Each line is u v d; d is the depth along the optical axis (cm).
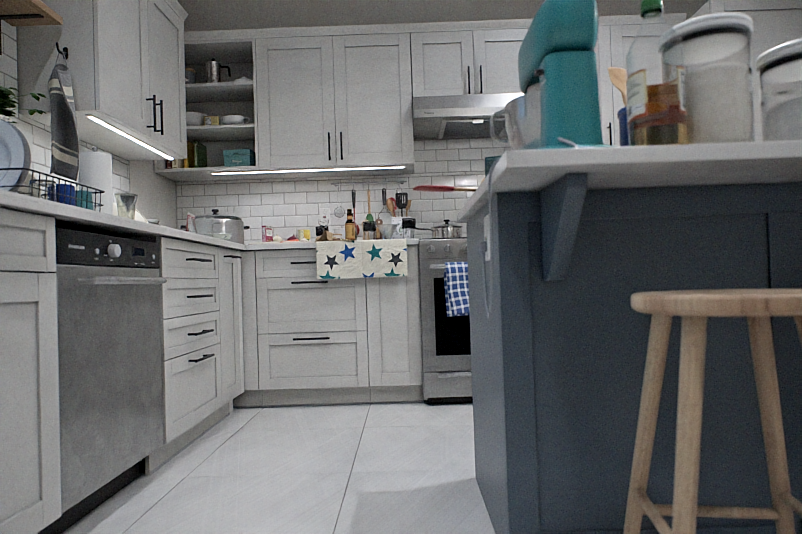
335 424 265.0
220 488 185.8
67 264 147.5
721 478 125.0
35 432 132.3
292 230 362.8
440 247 295.9
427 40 331.7
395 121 331.7
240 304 296.1
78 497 148.1
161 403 199.4
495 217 128.8
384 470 198.5
